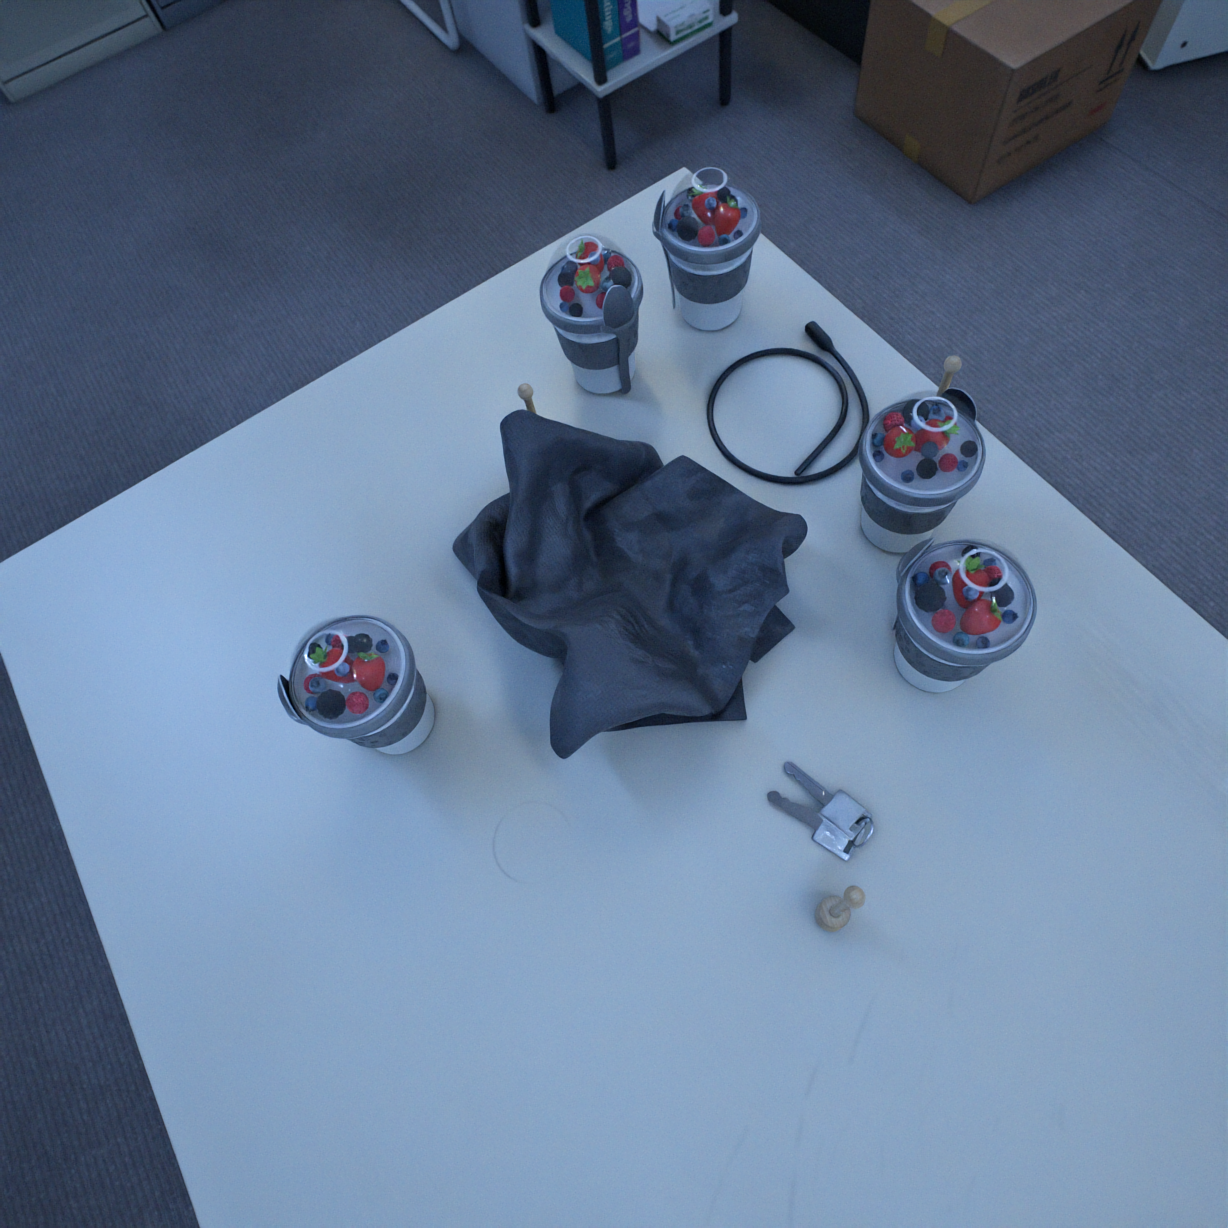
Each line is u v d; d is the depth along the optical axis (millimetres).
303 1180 525
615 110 2070
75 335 1939
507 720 638
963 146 1745
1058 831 563
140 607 717
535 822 604
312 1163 528
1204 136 1823
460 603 685
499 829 604
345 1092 543
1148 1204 476
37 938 1360
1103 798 569
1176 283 1667
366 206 2019
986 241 1766
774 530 607
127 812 640
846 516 681
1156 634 613
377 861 604
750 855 578
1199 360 1586
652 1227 495
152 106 2281
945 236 1783
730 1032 534
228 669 682
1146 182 1786
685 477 656
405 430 766
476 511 721
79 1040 1287
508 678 653
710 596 626
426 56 2246
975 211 1804
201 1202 526
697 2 1819
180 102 2275
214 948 590
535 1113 526
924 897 555
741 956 552
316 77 2258
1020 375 1615
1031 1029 517
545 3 1934
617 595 630
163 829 631
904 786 587
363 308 1877
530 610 633
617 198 1938
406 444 759
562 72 2082
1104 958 529
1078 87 1707
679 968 553
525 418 613
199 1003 576
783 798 588
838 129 1957
